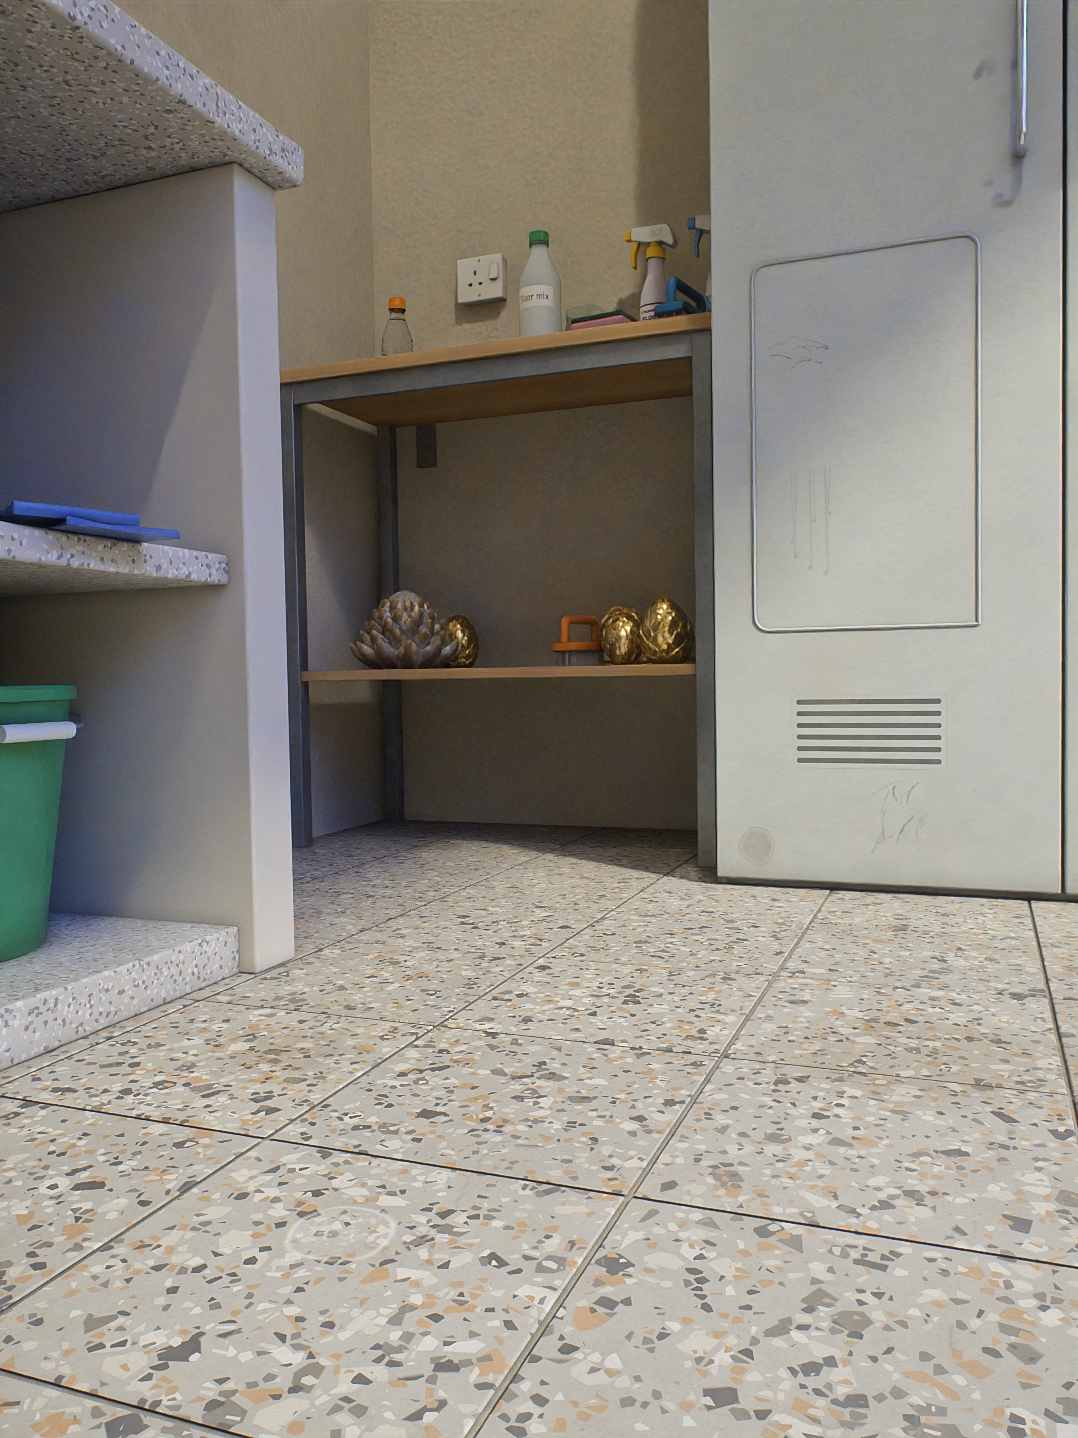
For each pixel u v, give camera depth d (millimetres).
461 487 2310
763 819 1563
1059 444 1408
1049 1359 488
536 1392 472
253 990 1092
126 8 1677
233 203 1117
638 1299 541
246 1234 610
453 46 2273
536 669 1838
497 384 2007
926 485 1467
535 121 2217
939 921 1342
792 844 1550
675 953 1209
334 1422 455
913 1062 861
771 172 1521
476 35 2254
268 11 2012
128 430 1176
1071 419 1402
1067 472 1406
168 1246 599
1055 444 1409
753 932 1301
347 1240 602
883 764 1501
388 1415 458
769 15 1513
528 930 1330
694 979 1105
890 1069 847
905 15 1451
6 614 1248
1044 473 1415
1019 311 1418
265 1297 548
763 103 1521
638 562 2180
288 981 1122
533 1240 599
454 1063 876
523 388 2038
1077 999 1019
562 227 2207
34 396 1220
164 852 1183
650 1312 529
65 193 1183
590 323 1803
